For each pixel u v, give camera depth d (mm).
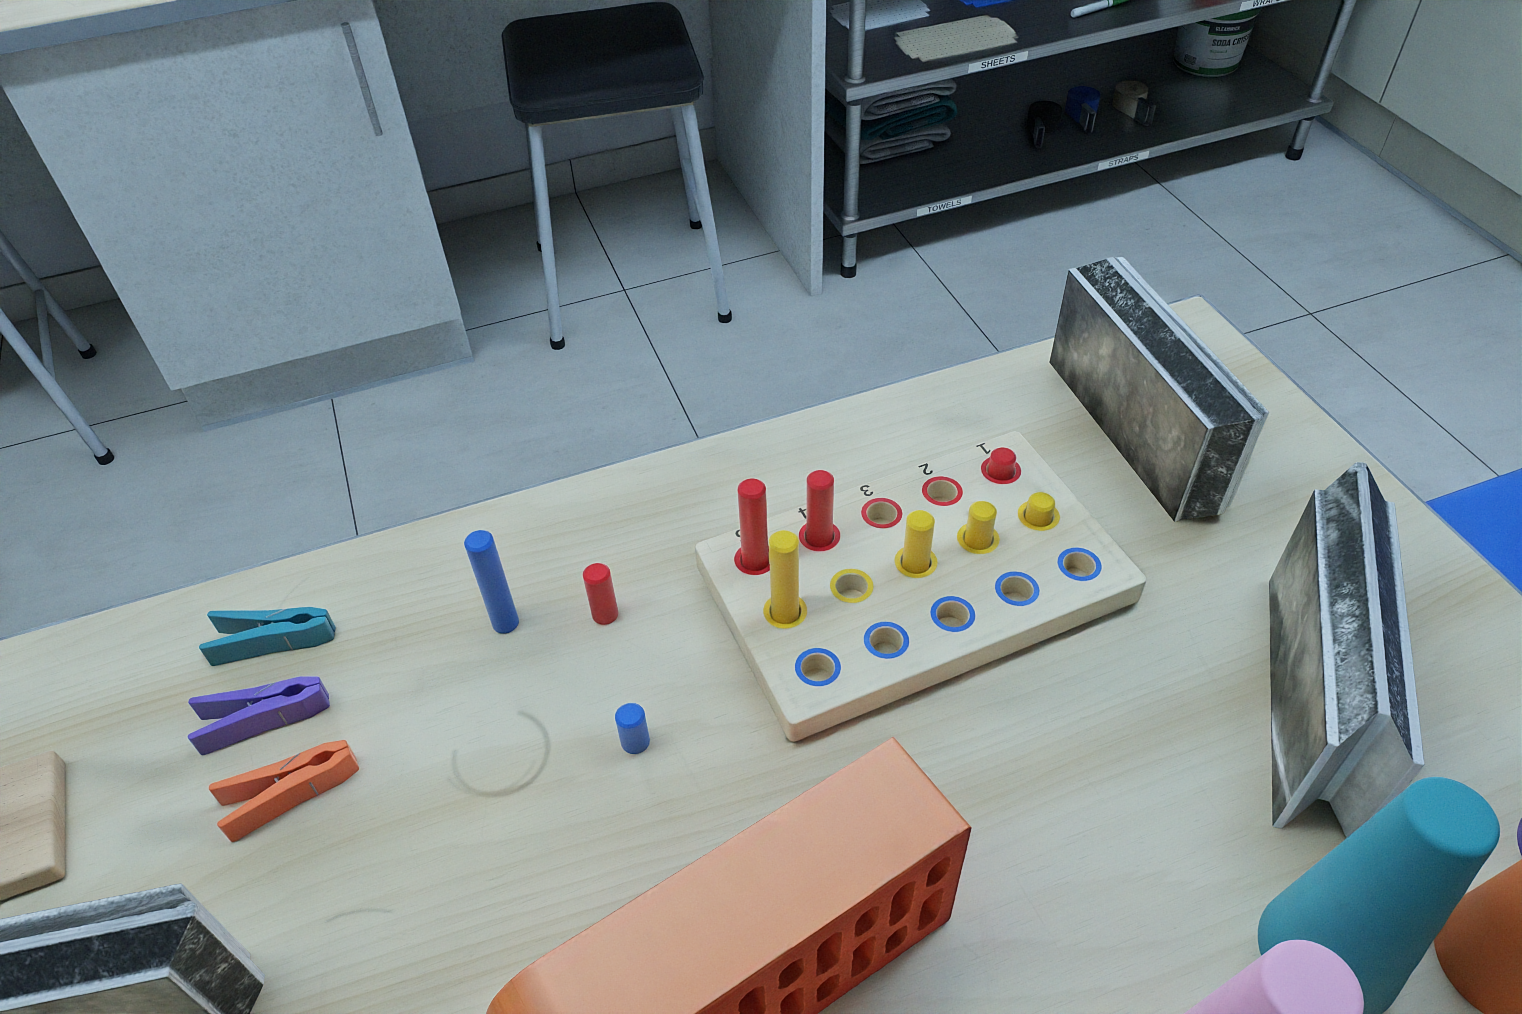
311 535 1886
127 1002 575
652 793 731
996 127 2409
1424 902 538
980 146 2361
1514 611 802
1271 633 791
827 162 2341
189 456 2024
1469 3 2136
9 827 712
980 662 779
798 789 729
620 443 2007
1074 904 672
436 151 2381
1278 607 786
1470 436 1943
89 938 563
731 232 2428
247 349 1910
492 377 2138
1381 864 544
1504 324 2135
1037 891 679
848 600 796
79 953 562
